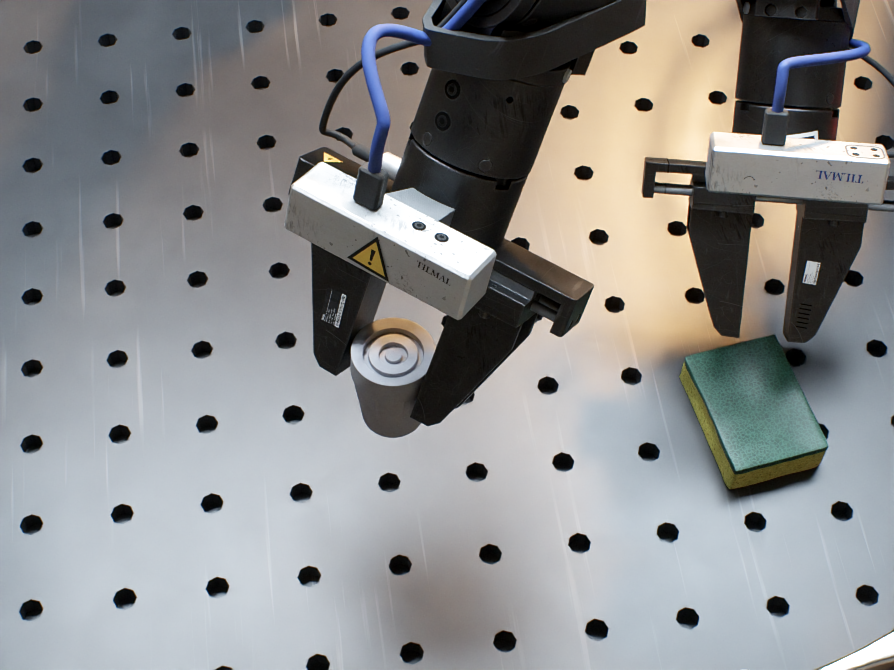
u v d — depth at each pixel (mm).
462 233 722
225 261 998
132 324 972
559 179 1037
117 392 946
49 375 951
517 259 738
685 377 943
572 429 936
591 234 1017
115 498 908
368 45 659
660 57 1095
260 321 974
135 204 1021
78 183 1030
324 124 756
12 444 926
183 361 958
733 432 909
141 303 980
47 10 1112
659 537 912
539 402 946
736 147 821
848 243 892
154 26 1105
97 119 1059
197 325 972
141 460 921
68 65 1084
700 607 876
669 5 1122
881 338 973
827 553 895
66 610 871
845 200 825
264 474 917
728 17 1116
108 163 1054
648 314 980
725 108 1071
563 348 966
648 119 1065
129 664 854
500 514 905
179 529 898
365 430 934
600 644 864
